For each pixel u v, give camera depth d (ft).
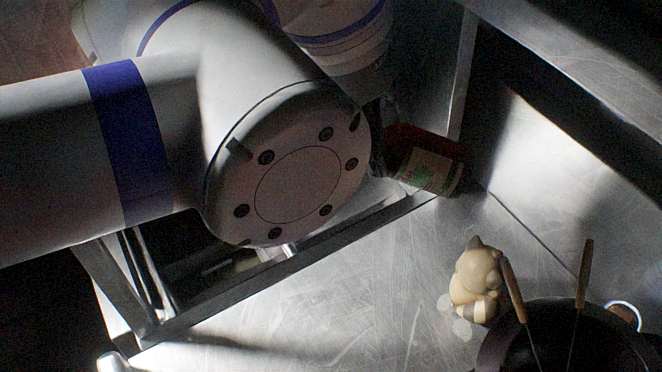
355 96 1.588
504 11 1.125
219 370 2.403
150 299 2.597
